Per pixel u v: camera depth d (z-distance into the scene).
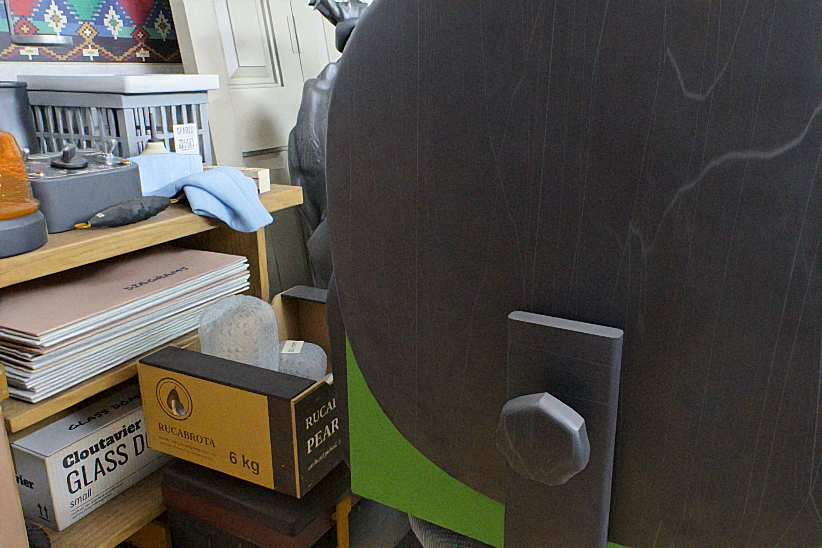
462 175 0.417
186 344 0.994
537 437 0.378
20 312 0.849
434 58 0.400
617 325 0.394
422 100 0.415
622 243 0.377
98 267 1.037
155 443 0.905
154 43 1.339
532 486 0.435
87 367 0.867
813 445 0.369
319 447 0.826
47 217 0.778
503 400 0.453
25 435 0.950
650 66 0.339
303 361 1.033
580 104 0.361
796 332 0.354
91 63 1.226
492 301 0.435
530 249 0.406
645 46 0.337
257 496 0.878
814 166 0.325
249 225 0.935
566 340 0.391
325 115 1.159
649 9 0.331
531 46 0.365
